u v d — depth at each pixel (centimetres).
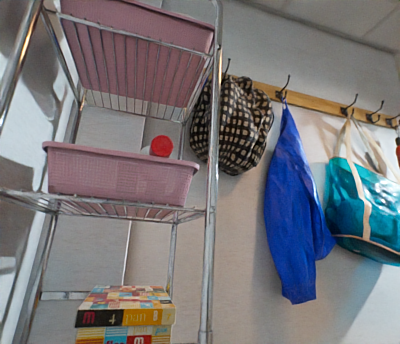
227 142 85.0
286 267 85.8
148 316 36.3
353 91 139.5
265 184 105.1
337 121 129.0
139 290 48.9
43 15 36.2
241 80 92.8
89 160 31.8
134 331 35.7
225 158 92.7
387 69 154.9
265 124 92.7
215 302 85.8
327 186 115.0
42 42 46.6
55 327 54.4
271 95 117.9
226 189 99.0
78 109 60.8
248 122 85.2
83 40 41.6
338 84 137.4
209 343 27.8
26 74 42.3
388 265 112.8
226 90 83.1
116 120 71.7
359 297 103.6
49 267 57.0
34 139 48.5
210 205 32.7
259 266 94.3
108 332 34.7
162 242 86.1
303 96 124.2
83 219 61.9
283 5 133.0
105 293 44.5
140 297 43.1
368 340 99.3
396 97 149.7
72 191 30.9
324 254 94.1
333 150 122.4
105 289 47.9
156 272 82.8
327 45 144.0
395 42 153.5
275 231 91.2
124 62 46.2
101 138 68.9
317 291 98.6
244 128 84.8
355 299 102.8
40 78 47.6
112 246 62.2
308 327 93.4
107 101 72.4
